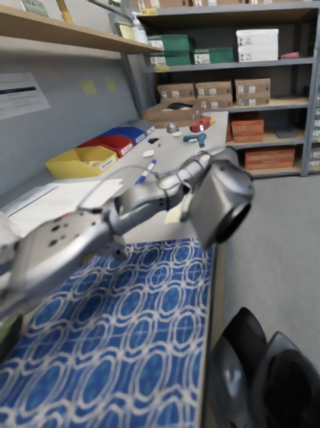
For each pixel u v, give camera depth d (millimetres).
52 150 649
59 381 185
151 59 1245
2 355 193
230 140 1603
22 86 571
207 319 226
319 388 218
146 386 179
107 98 949
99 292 259
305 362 233
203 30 1570
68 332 221
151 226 367
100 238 202
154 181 276
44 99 634
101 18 948
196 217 173
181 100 1376
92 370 191
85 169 550
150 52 1070
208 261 292
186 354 198
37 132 604
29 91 589
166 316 230
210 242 155
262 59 1289
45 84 641
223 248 927
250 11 1227
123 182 522
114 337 214
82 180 545
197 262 291
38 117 611
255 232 1193
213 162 218
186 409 166
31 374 191
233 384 278
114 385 181
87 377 187
